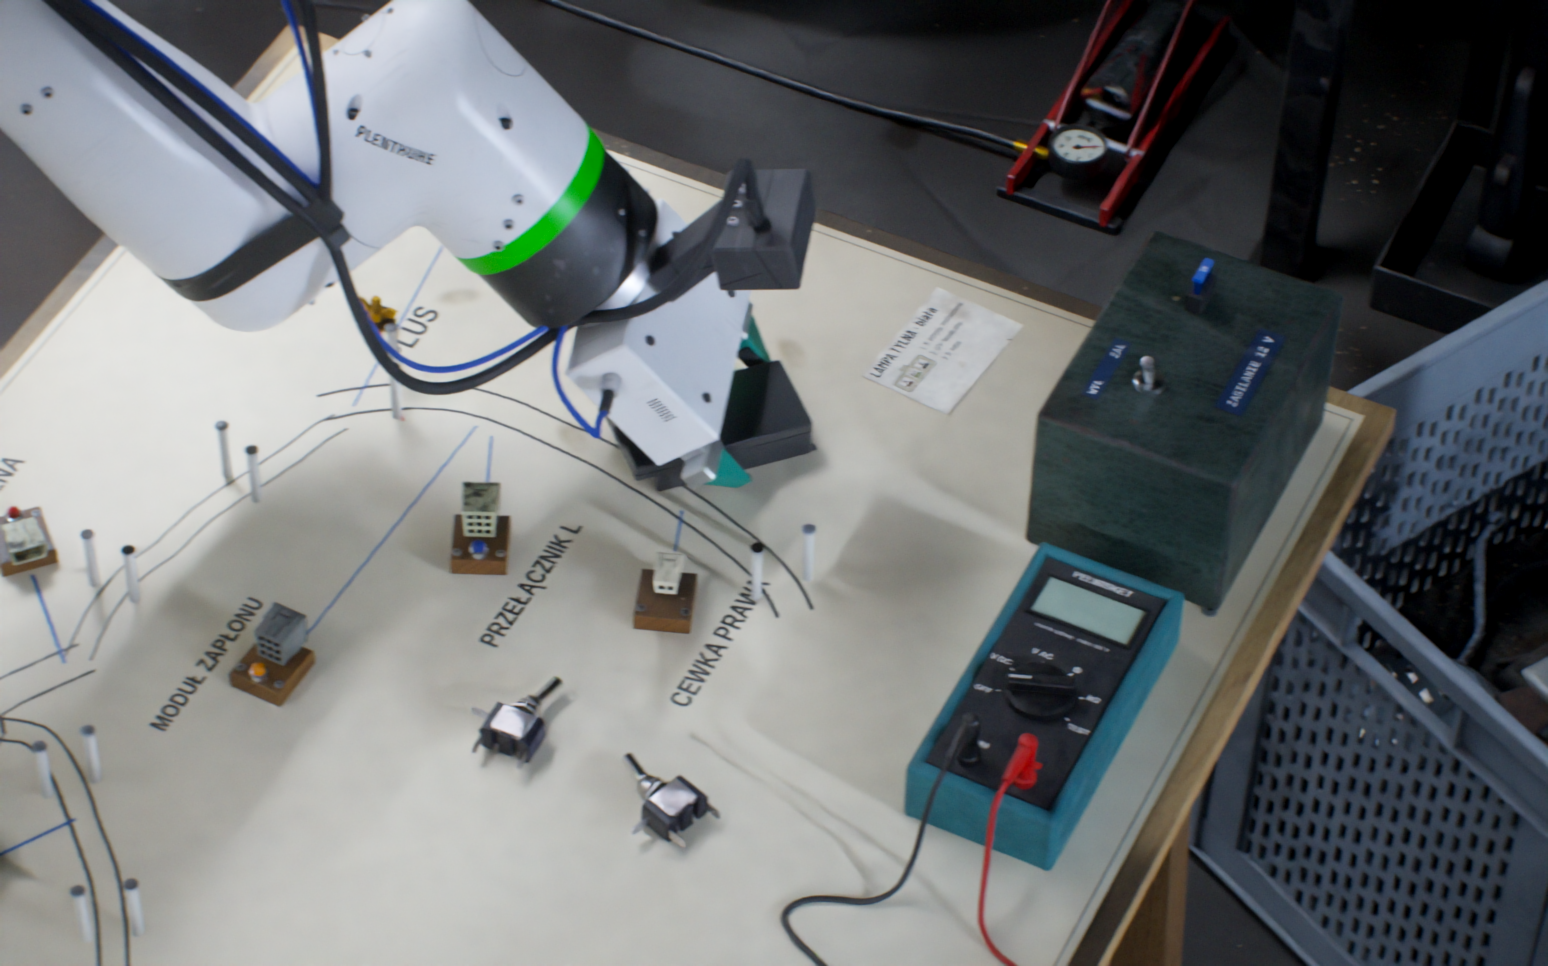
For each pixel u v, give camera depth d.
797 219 2.219
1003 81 3.801
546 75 3.792
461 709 2.214
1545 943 2.798
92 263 2.449
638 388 2.258
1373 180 3.718
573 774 2.185
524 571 2.285
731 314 2.333
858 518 2.319
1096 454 2.232
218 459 2.339
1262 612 2.277
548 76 3.791
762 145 3.732
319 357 2.398
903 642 2.255
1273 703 3.144
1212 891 3.152
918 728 2.212
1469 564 3.120
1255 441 2.222
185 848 2.144
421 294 2.436
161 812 2.161
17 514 2.281
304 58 2.112
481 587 2.276
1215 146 3.745
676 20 3.851
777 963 2.102
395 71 2.155
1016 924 2.123
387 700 2.218
